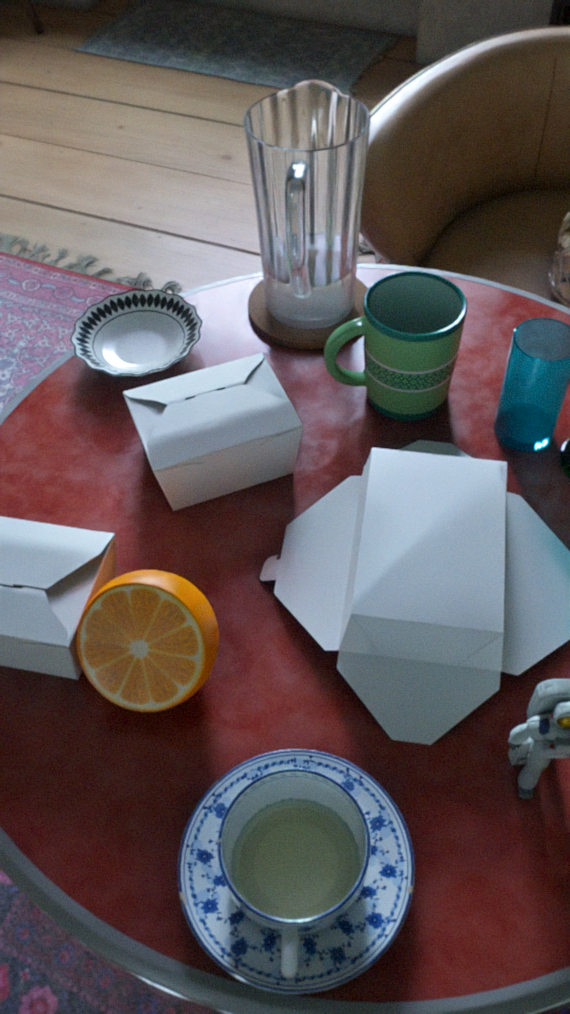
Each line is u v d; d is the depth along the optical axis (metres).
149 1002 1.106
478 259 1.367
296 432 0.720
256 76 2.679
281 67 2.712
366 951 0.510
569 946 0.525
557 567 0.684
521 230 1.411
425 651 0.618
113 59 2.795
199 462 0.705
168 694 0.593
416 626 0.597
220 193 2.282
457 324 0.723
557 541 0.697
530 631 0.646
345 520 0.702
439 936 0.531
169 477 0.703
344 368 0.798
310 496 0.752
